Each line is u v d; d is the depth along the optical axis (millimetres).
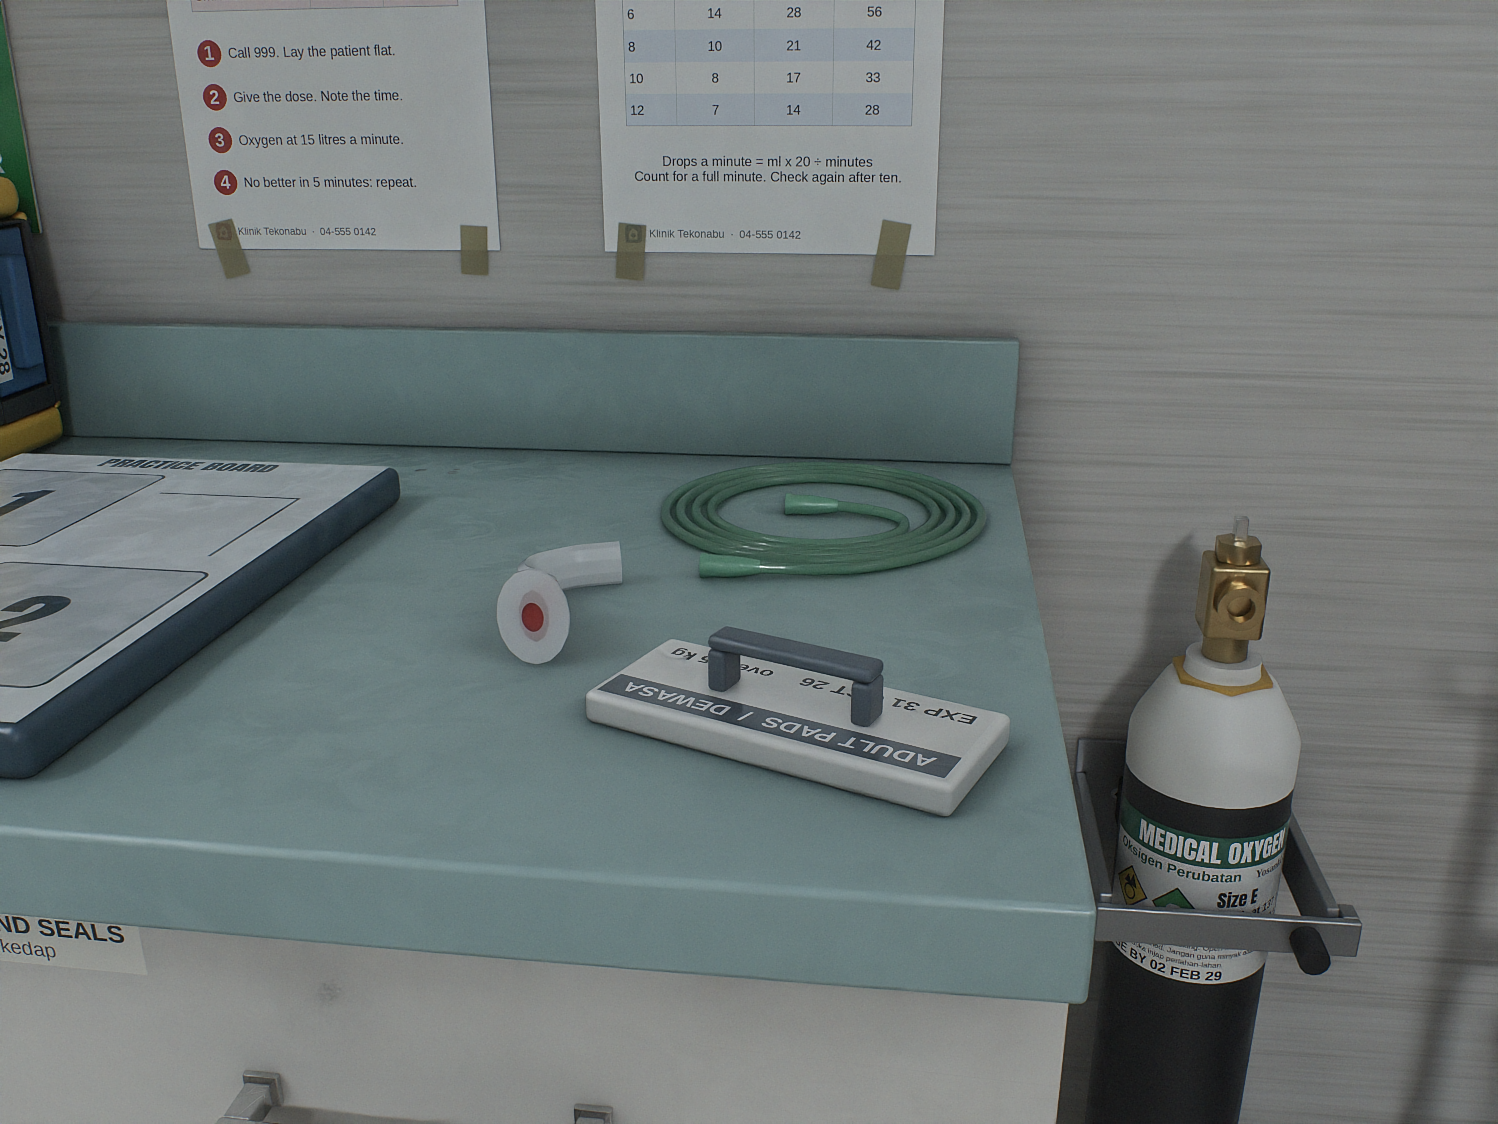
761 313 845
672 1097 468
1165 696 792
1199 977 813
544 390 865
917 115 791
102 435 919
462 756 482
